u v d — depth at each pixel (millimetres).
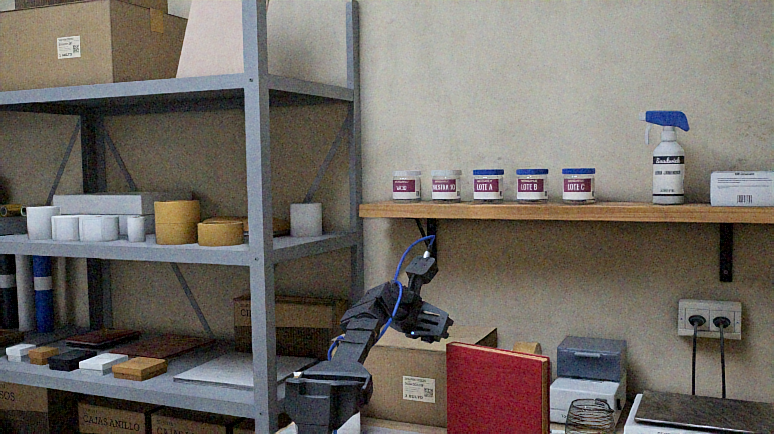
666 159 1506
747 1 1520
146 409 2075
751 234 1549
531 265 1744
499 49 1738
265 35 1502
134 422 2063
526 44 1711
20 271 2279
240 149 2055
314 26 1933
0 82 1857
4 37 1841
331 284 1968
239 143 2055
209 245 1624
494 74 1747
